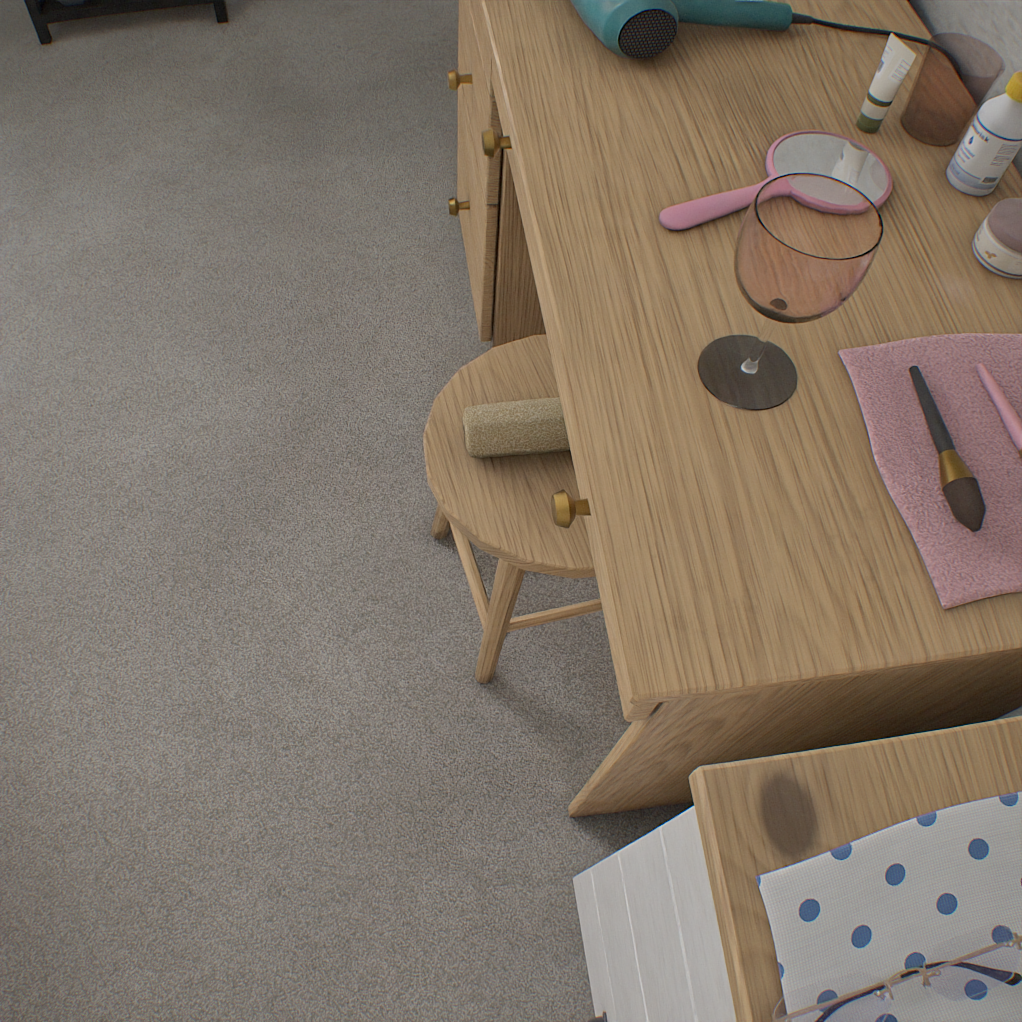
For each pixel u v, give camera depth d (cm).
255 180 185.3
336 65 202.1
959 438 74.4
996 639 67.3
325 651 143.4
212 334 168.1
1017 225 79.5
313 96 197.1
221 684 140.4
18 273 173.3
